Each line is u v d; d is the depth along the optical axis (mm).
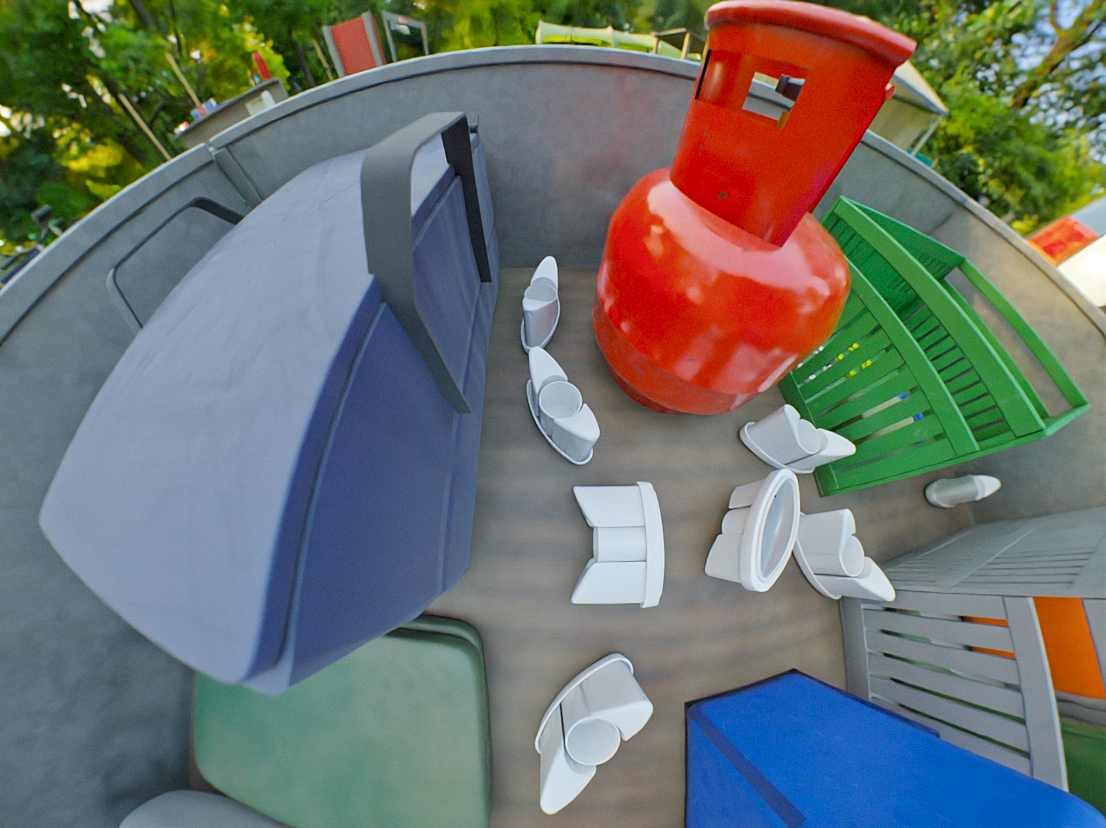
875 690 136
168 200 179
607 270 249
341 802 106
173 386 84
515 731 191
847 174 262
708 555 267
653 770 161
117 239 132
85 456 63
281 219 166
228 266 137
